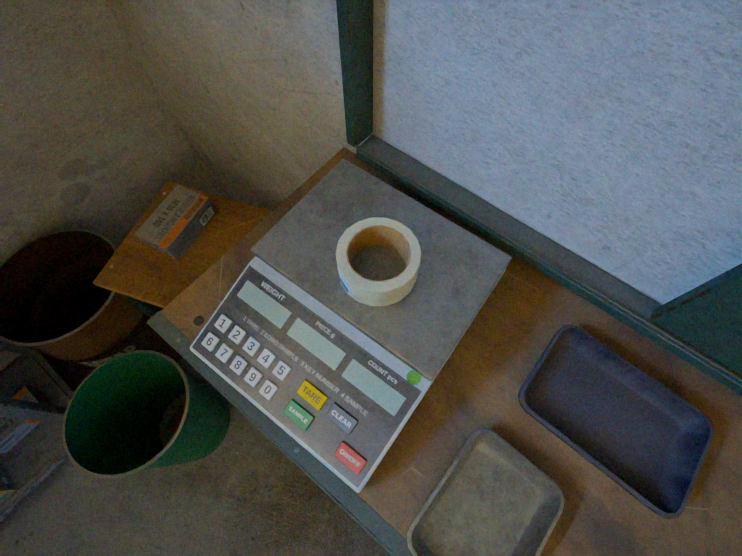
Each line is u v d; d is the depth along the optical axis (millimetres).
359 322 468
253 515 1223
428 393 531
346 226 530
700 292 427
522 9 368
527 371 546
